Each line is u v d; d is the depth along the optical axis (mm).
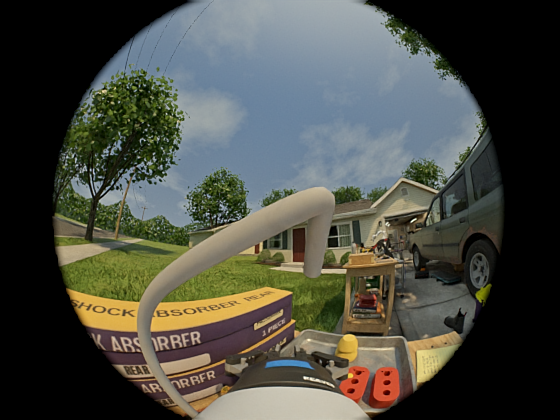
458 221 678
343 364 63
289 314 255
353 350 146
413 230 6873
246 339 151
